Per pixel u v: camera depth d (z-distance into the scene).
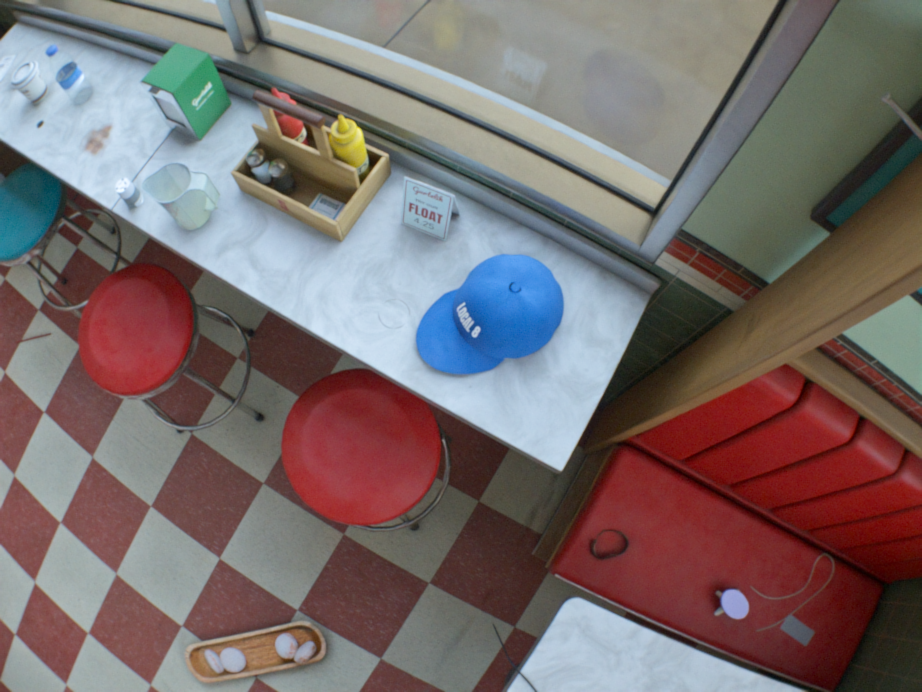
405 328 1.075
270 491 1.888
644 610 1.364
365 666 1.739
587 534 1.416
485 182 1.093
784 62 0.507
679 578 1.382
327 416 1.293
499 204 1.103
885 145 0.480
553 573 1.410
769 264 0.830
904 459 0.901
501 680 1.729
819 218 0.650
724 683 1.039
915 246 0.417
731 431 1.141
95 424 1.933
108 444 1.915
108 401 1.957
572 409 1.039
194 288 2.070
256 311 2.048
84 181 1.163
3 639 1.676
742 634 1.334
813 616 1.336
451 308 1.070
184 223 1.090
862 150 0.528
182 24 1.171
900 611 1.216
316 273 1.101
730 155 0.692
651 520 1.424
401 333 1.072
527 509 1.882
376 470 1.264
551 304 1.007
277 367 1.997
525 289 0.994
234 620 1.768
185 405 1.958
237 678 1.711
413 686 1.722
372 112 1.086
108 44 1.255
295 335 2.026
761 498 1.343
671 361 1.279
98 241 1.754
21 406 1.942
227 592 1.794
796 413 0.950
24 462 1.884
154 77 1.017
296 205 1.061
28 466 1.881
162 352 1.332
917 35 0.350
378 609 1.793
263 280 1.097
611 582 1.383
